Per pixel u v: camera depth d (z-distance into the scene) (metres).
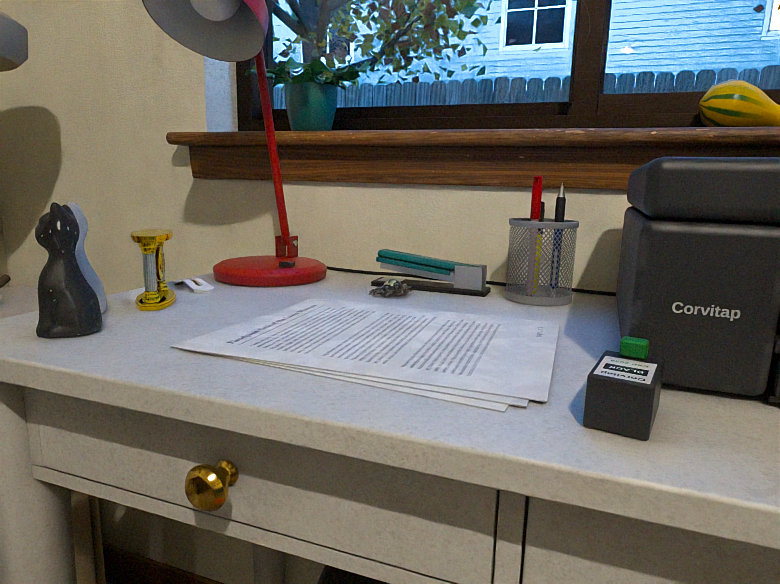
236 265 0.738
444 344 0.469
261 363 0.417
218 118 0.949
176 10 0.653
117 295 0.643
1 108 1.085
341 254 0.875
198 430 0.412
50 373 0.403
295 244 0.811
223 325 0.525
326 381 0.386
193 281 0.696
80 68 0.997
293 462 0.385
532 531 0.330
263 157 0.877
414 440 0.306
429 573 0.361
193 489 0.380
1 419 0.471
